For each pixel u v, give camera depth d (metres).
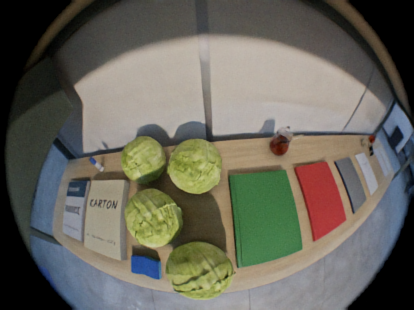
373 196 0.285
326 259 0.327
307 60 0.310
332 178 0.399
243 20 0.229
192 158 0.323
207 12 0.209
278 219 0.340
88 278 0.250
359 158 0.443
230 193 0.424
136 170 0.345
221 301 0.306
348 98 0.407
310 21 0.168
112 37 0.204
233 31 0.264
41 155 0.140
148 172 0.365
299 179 0.420
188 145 0.346
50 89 0.138
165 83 0.398
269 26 0.234
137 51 0.278
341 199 0.335
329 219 0.304
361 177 0.379
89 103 0.373
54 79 0.141
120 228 0.317
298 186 0.417
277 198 0.381
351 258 0.241
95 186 0.399
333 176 0.403
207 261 0.195
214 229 0.359
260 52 0.319
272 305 0.247
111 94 0.379
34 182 0.097
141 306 0.243
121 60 0.285
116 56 0.266
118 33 0.201
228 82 0.419
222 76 0.399
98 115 0.437
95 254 0.259
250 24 0.239
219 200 0.413
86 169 0.494
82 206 0.354
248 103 0.498
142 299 0.277
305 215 0.349
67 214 0.313
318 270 0.304
